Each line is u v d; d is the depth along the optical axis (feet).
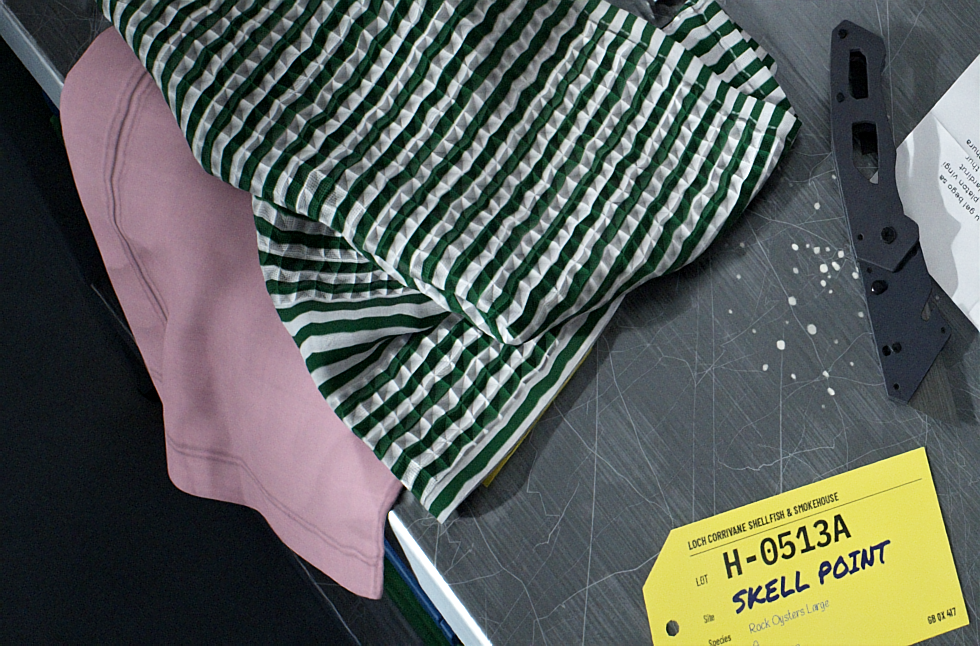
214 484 2.557
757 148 2.560
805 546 2.416
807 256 2.560
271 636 5.272
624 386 2.464
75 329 5.507
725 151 2.561
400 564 3.845
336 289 2.412
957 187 2.620
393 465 2.354
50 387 5.441
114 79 2.486
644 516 2.407
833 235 2.576
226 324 2.431
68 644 5.207
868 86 2.620
